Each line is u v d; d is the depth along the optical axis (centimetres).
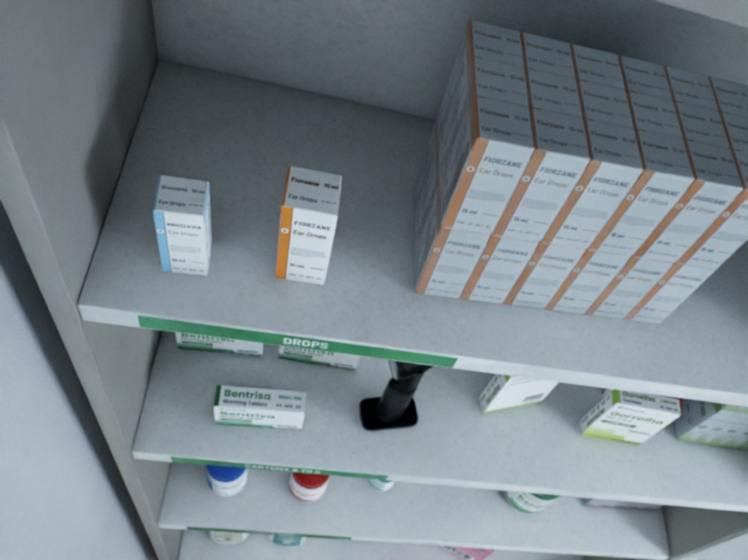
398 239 58.6
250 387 80.1
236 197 56.1
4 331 48.7
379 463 79.9
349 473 79.1
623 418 84.3
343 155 61.5
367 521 106.4
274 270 53.7
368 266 56.4
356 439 80.6
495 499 114.1
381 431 82.0
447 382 87.8
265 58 61.1
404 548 139.9
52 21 37.1
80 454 72.2
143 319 49.5
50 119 38.8
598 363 58.1
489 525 111.6
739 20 28.1
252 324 50.9
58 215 42.2
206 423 76.6
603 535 116.4
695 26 58.4
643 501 89.2
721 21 58.0
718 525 106.6
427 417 84.6
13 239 48.0
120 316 49.2
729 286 67.3
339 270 55.4
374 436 81.4
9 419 51.9
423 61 61.4
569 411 90.8
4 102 32.9
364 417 81.4
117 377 62.7
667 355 60.7
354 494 107.9
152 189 54.2
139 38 54.3
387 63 61.6
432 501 110.9
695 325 63.4
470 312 57.0
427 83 63.5
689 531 113.7
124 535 101.0
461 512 111.3
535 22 58.1
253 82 62.8
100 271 49.6
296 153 60.1
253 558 131.0
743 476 93.6
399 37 59.3
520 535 112.2
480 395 86.9
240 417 75.3
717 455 94.0
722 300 66.0
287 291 53.1
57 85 39.1
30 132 36.3
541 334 57.9
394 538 106.3
